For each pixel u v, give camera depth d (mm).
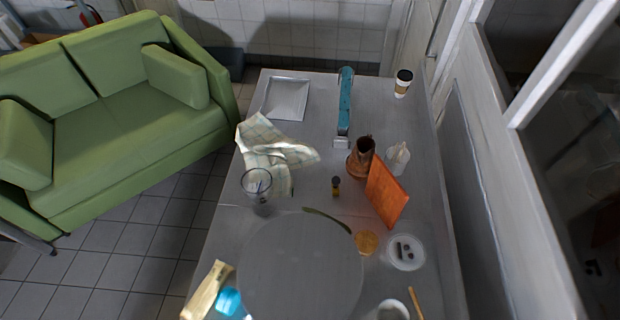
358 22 2442
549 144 701
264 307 674
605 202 777
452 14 1232
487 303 874
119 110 1827
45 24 2691
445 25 1307
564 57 651
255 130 1139
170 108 1847
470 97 1100
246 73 2747
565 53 643
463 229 1068
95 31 1721
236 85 2649
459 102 1177
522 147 793
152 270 1718
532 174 743
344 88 1132
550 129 702
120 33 1751
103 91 1847
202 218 1911
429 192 995
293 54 2731
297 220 798
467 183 1067
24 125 1486
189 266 1736
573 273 604
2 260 1512
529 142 774
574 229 784
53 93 1685
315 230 783
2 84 1530
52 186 1514
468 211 1041
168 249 1791
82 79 1753
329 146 1104
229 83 1779
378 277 838
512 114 805
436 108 1472
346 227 878
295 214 808
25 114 1528
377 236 907
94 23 2151
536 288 662
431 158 1003
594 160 576
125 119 1785
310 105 1226
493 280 852
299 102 1233
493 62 1004
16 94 1585
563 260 619
